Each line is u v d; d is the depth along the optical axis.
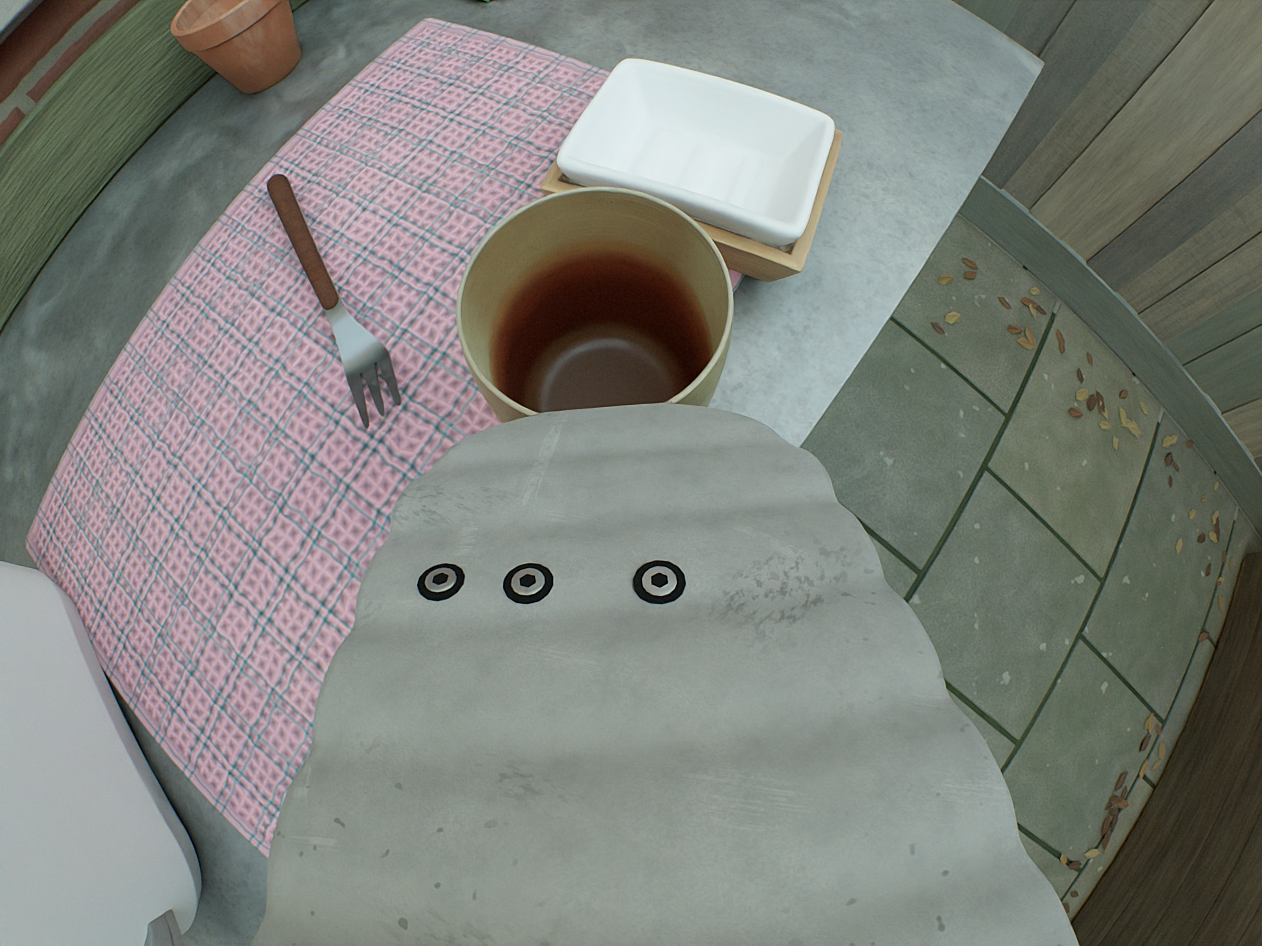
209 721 0.222
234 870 0.208
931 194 0.285
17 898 0.089
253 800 0.215
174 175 0.297
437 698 0.071
